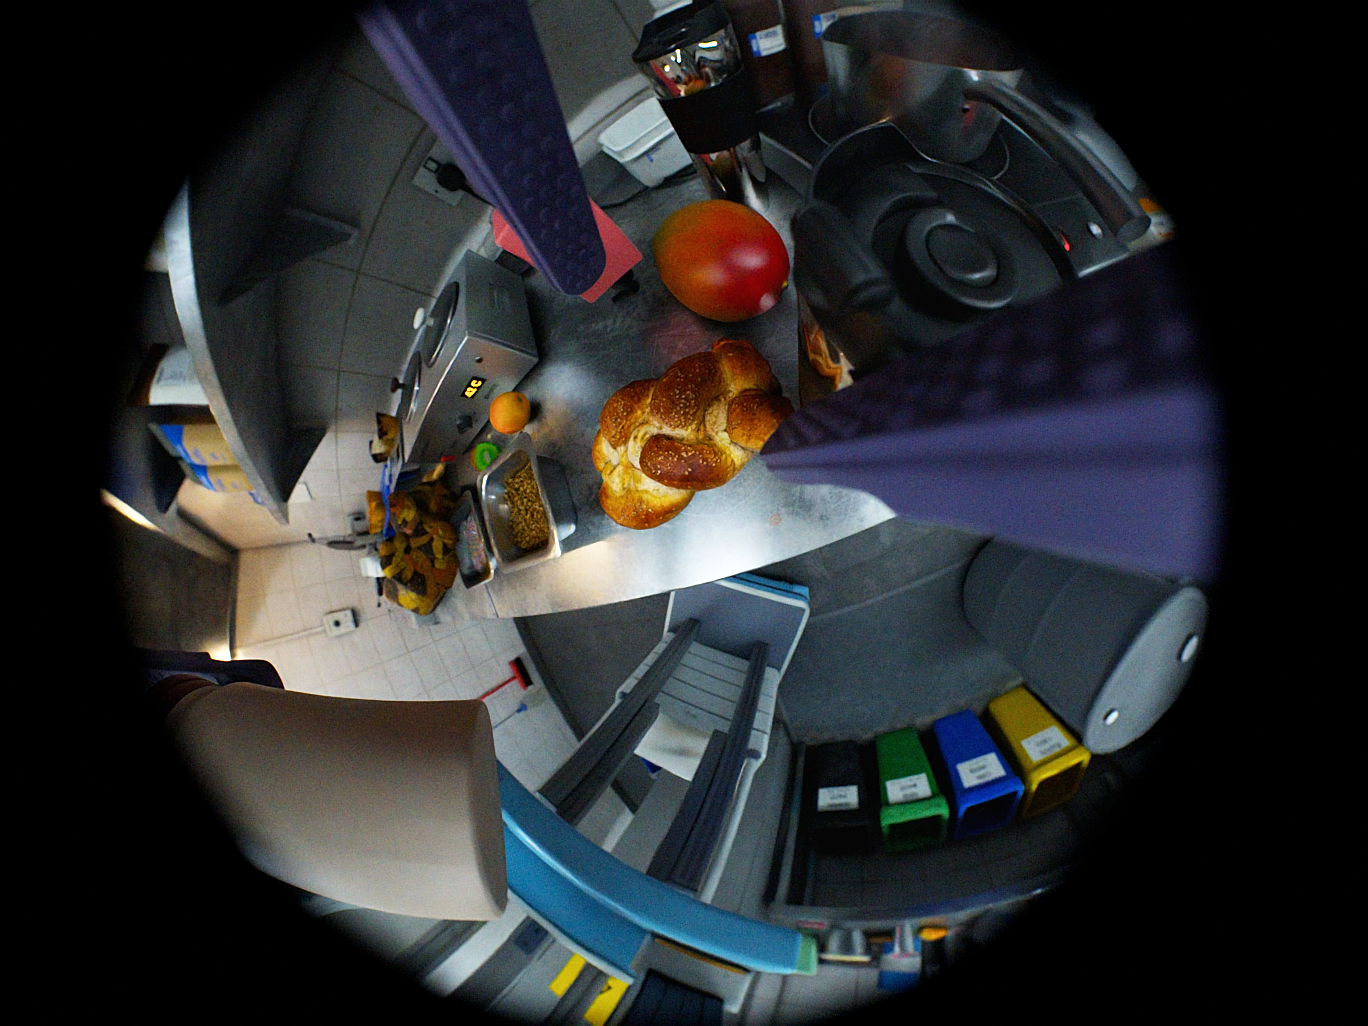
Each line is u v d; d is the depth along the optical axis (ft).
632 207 0.949
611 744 1.443
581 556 1.146
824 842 1.657
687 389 0.642
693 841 0.768
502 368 1.087
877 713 2.693
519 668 5.466
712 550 0.873
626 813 4.953
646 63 0.198
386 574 0.988
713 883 0.612
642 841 1.754
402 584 1.024
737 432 0.630
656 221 0.897
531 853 0.507
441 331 0.902
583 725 5.857
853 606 3.006
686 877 0.547
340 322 0.898
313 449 1.271
